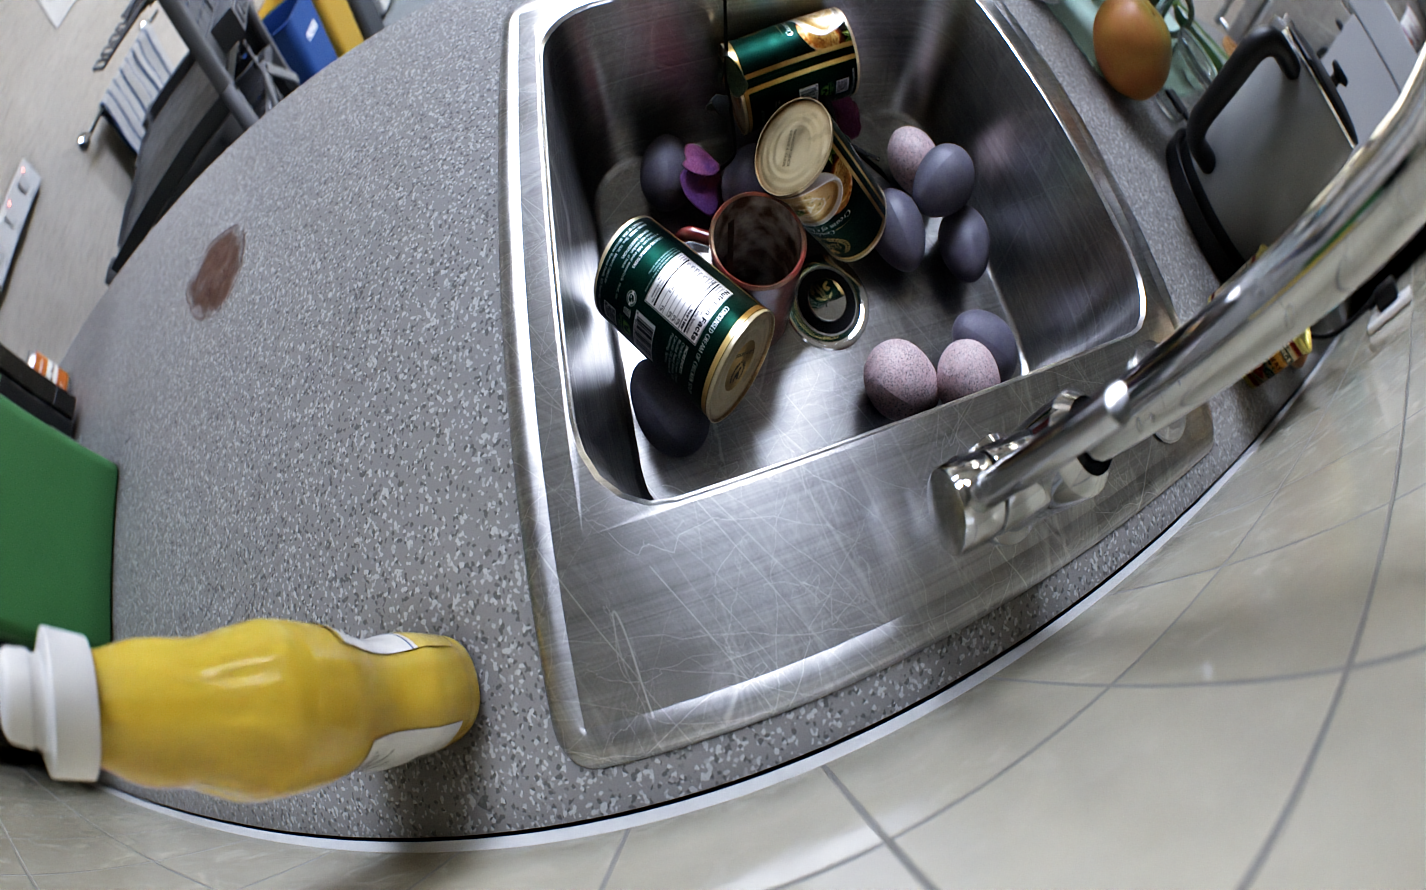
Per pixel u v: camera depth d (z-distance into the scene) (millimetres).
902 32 451
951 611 229
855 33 446
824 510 245
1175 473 246
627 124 478
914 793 142
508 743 216
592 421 301
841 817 148
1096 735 107
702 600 234
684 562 238
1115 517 240
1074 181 339
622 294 351
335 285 287
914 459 252
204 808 179
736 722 218
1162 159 339
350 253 294
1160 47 276
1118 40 305
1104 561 237
